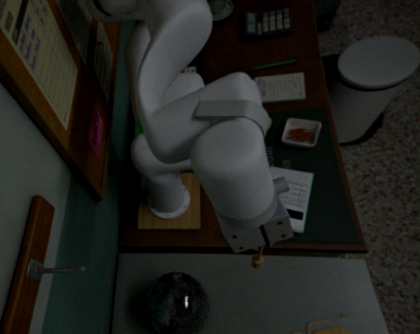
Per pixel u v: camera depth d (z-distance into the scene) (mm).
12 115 446
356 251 830
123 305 859
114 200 920
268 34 1159
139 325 831
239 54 1167
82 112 654
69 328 604
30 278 445
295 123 987
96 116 734
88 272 701
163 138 383
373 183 1672
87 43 703
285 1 1228
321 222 861
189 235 909
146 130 395
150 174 718
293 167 940
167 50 437
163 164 686
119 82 1031
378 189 1656
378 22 2087
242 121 338
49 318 530
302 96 1031
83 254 675
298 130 970
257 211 379
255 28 1174
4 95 432
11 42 427
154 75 437
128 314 847
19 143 457
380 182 1669
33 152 492
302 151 957
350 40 2072
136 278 883
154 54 427
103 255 806
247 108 342
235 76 370
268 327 782
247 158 313
